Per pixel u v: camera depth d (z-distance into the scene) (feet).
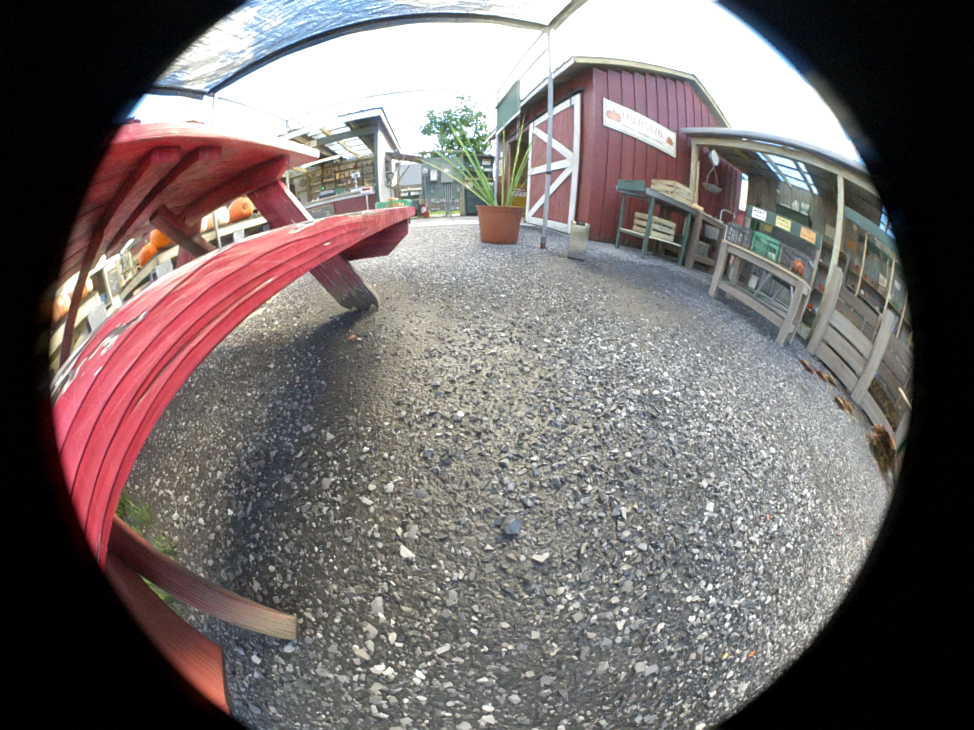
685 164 7.588
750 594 0.358
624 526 0.952
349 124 10.520
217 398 1.547
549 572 0.828
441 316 2.810
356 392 1.765
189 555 0.431
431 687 0.368
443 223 14.301
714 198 8.702
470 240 7.635
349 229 0.717
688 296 4.367
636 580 0.710
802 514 0.506
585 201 9.183
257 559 0.660
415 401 1.715
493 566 0.869
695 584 0.593
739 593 0.410
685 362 2.142
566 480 1.225
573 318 2.836
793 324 2.732
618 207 9.136
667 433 1.417
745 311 4.380
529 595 0.749
